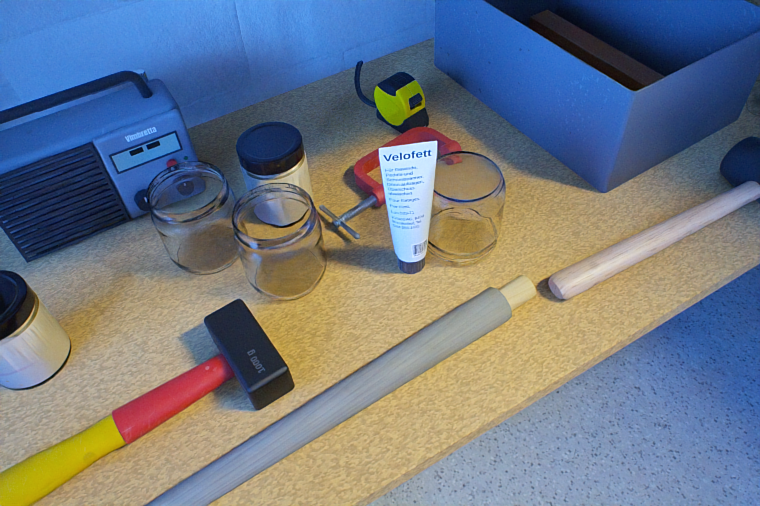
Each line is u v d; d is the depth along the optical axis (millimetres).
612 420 748
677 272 650
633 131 671
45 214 672
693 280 642
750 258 657
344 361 601
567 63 684
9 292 553
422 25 1004
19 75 741
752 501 679
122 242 719
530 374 581
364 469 530
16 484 507
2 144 647
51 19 719
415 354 565
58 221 687
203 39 829
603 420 748
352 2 910
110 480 536
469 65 843
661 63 865
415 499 699
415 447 541
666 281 643
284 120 855
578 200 726
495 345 604
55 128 660
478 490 702
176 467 540
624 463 713
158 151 692
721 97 735
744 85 749
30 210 659
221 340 576
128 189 704
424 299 644
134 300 663
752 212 699
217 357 578
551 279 631
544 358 592
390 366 558
